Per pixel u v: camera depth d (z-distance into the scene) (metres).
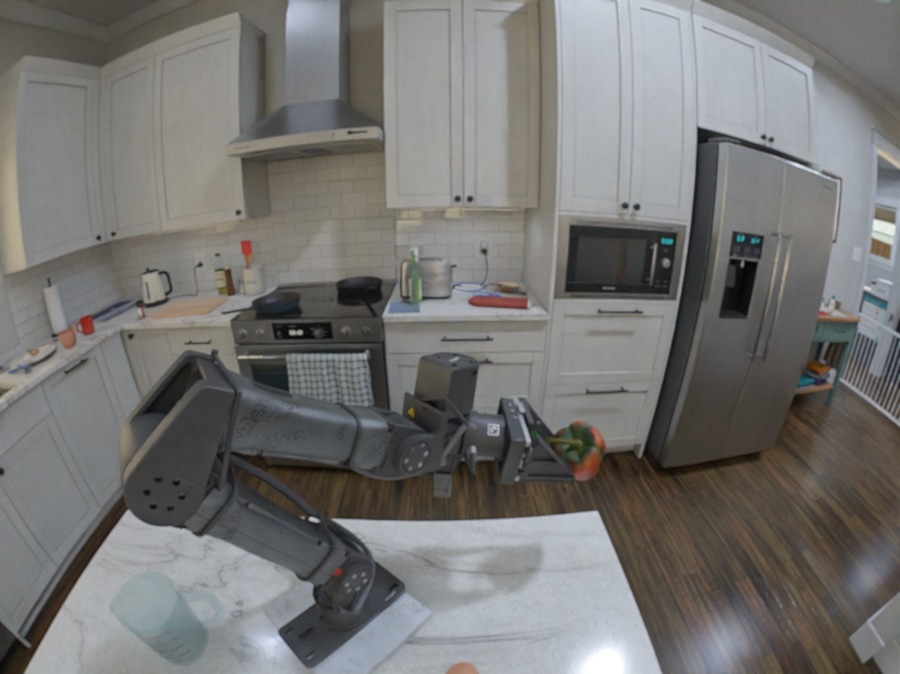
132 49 1.563
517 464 0.446
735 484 1.756
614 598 0.467
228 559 0.523
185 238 2.116
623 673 0.352
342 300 1.914
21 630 0.621
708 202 1.422
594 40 1.259
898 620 0.468
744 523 1.485
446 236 2.173
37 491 0.987
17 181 0.984
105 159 1.582
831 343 2.381
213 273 2.214
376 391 1.804
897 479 1.334
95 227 1.656
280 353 1.721
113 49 1.529
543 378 1.855
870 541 1.052
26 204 1.087
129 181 1.661
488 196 1.785
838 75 1.550
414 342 1.770
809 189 1.263
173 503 0.219
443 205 1.800
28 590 0.740
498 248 2.203
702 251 1.512
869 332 2.910
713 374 1.633
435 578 0.525
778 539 1.329
